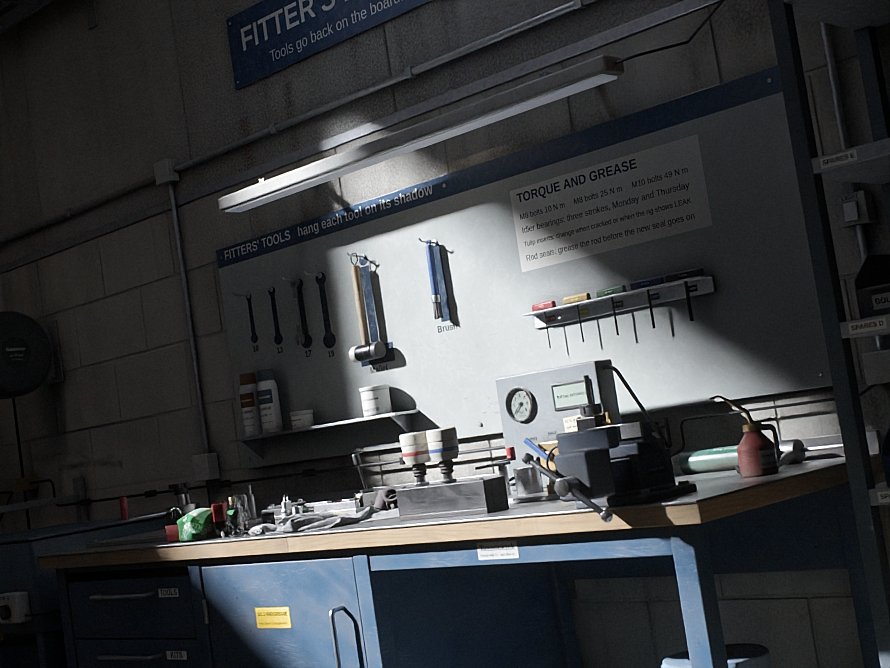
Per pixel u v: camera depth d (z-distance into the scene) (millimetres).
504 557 2717
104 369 4995
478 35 3664
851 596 2987
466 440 3759
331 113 4082
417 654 3073
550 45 3495
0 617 4102
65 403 5191
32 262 5317
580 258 3431
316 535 3063
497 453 3683
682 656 2856
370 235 3957
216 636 3389
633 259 3320
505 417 3333
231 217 4437
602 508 2500
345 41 4025
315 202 4149
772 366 3070
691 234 3202
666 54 3254
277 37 4228
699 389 3206
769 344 3073
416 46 3825
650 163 3273
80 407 5119
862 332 2496
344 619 3055
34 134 5261
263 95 4298
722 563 3116
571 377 3186
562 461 2449
